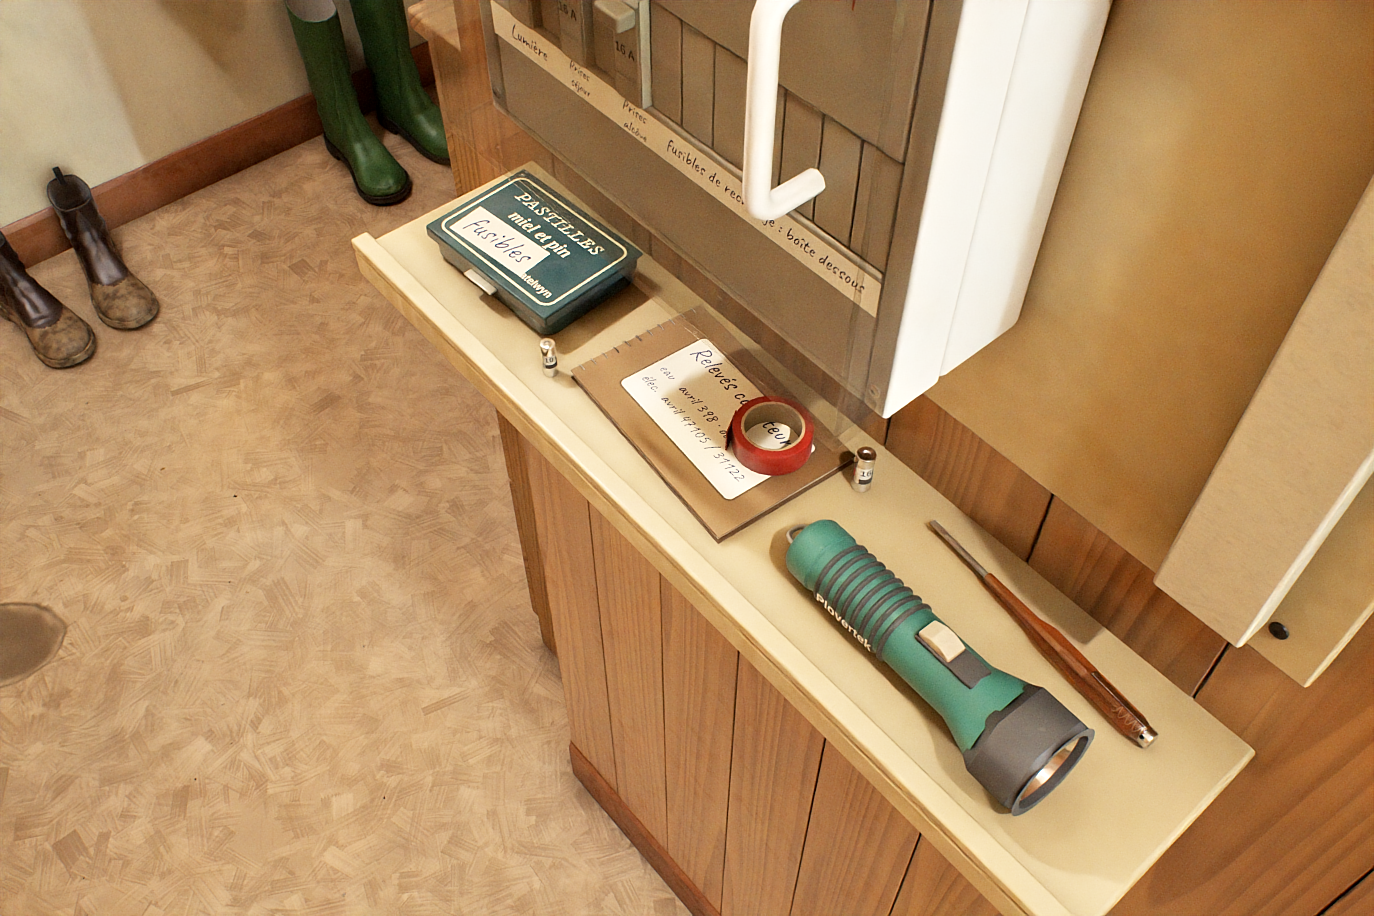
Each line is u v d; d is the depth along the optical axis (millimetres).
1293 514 409
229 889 1553
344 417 2040
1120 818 522
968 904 870
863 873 1002
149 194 2335
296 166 2447
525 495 1472
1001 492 588
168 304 2204
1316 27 339
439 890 1553
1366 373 360
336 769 1654
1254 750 542
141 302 2150
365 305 2204
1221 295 411
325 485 1952
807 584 578
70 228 2144
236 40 2270
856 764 552
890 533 614
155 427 2025
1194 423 449
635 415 653
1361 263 343
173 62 2215
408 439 2011
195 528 1899
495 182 782
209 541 1884
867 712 553
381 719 1699
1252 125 370
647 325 703
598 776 1553
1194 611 472
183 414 2043
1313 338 368
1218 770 536
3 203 2164
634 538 623
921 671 532
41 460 1981
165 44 2184
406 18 2486
